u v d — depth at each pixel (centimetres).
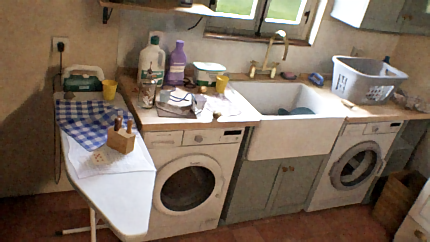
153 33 220.9
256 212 260.3
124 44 221.1
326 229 281.9
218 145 215.9
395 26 262.7
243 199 248.1
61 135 163.9
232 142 218.8
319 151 250.4
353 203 314.5
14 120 219.2
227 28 254.9
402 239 268.8
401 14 258.9
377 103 272.4
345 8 258.3
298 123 226.8
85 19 205.8
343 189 287.4
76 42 210.2
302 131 232.3
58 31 203.3
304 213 292.8
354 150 267.8
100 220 242.9
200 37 239.9
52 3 195.0
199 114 201.2
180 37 233.3
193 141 206.1
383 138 281.4
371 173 292.2
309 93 271.1
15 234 220.0
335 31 282.3
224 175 231.3
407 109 278.2
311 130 235.3
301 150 242.0
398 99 282.8
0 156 227.3
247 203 252.1
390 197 290.5
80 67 200.4
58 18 199.9
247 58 262.4
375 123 266.5
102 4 184.1
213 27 250.0
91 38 212.4
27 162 236.6
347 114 245.1
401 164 315.0
